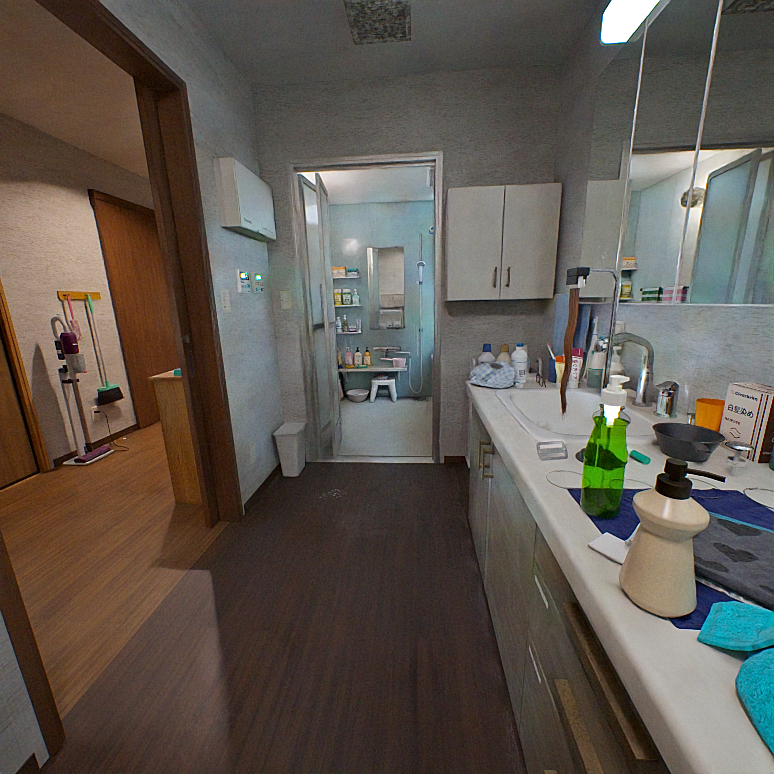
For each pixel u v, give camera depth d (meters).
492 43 1.793
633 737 0.391
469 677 1.106
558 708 0.638
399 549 1.683
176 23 1.445
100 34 1.156
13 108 2.266
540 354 2.331
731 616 0.381
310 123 2.118
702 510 0.382
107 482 2.399
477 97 2.024
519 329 2.305
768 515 0.583
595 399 1.296
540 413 1.376
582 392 1.340
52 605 1.413
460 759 0.909
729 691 0.328
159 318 3.667
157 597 1.439
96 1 1.074
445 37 1.744
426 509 2.000
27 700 0.883
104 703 1.058
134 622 1.328
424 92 2.038
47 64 1.867
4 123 2.333
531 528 0.786
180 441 2.025
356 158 2.136
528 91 1.999
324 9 1.560
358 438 3.041
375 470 2.477
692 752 0.287
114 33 1.154
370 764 0.904
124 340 3.228
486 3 1.549
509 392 1.354
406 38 1.665
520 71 1.980
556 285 2.061
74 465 2.672
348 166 2.189
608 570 0.476
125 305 3.241
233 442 1.860
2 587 0.824
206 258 1.629
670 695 0.326
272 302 2.384
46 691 0.924
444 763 0.902
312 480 2.359
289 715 1.016
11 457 2.386
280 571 1.563
